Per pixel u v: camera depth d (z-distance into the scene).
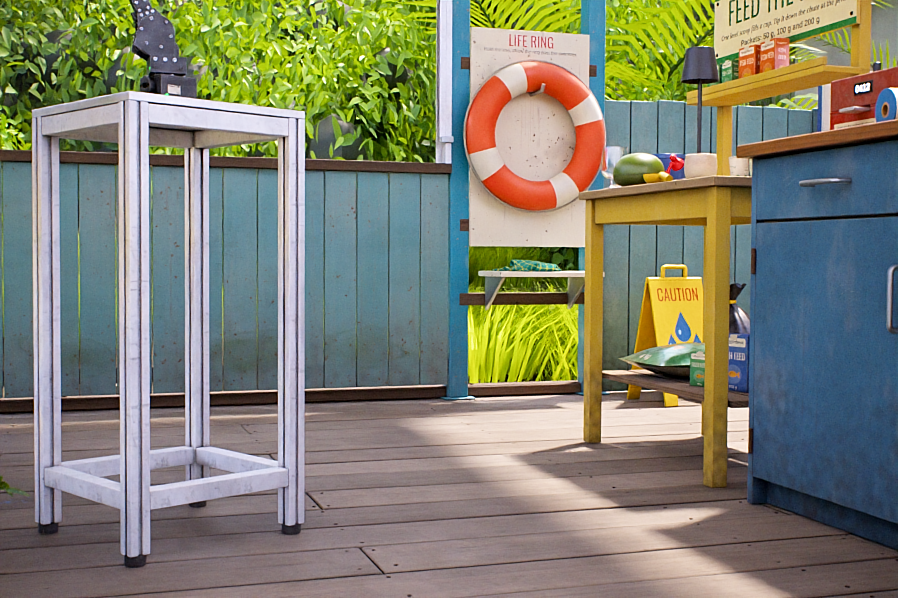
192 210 2.583
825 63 2.948
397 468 3.114
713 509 2.624
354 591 1.968
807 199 2.454
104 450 3.369
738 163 3.116
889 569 2.120
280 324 2.356
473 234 4.602
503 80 4.508
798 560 2.180
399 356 4.541
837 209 2.358
